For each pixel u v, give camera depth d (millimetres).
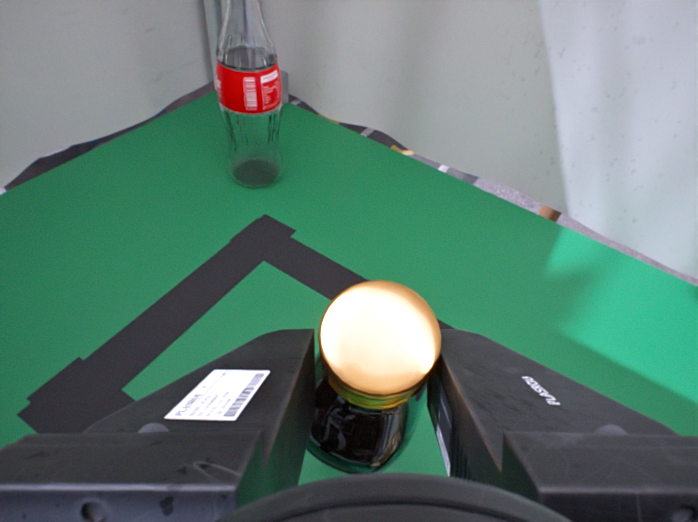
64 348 282
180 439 61
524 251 392
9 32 334
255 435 62
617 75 340
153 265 334
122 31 395
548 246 400
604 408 84
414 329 111
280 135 468
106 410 259
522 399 88
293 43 481
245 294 326
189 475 53
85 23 365
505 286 361
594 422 79
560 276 376
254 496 60
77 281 317
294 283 338
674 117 332
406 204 416
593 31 336
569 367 316
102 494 51
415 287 350
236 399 87
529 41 360
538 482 52
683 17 299
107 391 266
